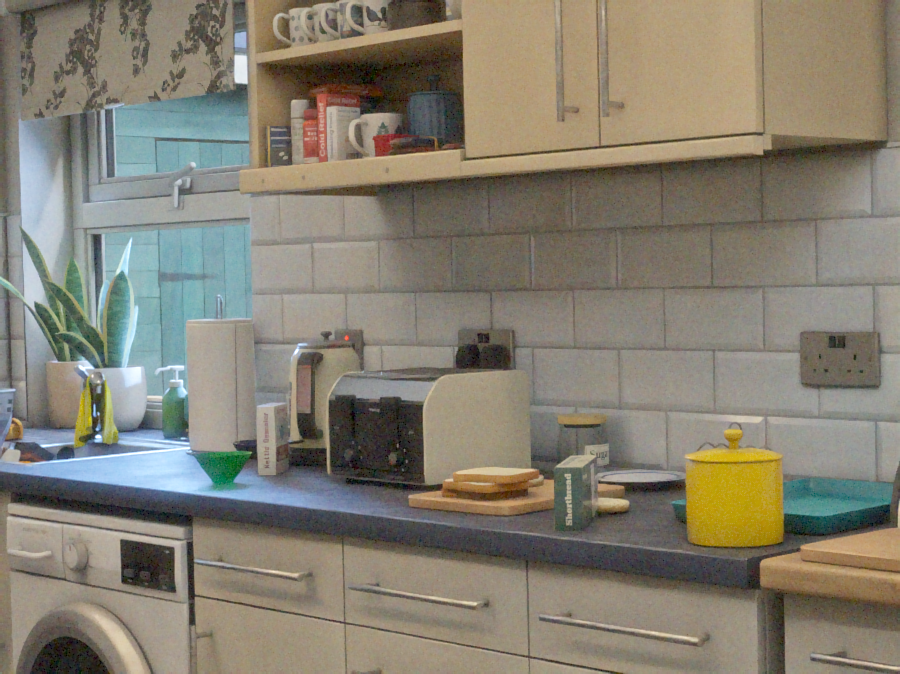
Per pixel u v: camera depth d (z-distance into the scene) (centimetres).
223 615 318.3
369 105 358.8
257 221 402.5
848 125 279.8
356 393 327.2
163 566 326.9
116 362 454.6
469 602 267.7
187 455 389.9
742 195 307.2
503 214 347.8
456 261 357.6
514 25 298.0
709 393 314.2
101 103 440.0
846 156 292.2
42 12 459.0
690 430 317.3
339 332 383.1
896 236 286.1
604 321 330.6
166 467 365.8
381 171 321.2
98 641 335.8
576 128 289.2
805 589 227.2
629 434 327.4
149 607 332.4
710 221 312.7
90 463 377.7
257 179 346.6
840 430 295.1
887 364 288.2
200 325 387.3
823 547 229.4
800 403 300.5
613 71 283.1
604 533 258.9
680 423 318.9
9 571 370.0
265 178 344.9
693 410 317.1
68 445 430.7
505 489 285.8
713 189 311.6
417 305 366.6
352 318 380.8
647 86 278.4
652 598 247.8
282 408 352.0
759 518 242.3
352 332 380.1
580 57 287.9
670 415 320.6
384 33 323.7
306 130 344.6
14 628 367.2
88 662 360.0
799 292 299.8
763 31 264.9
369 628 290.6
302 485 328.1
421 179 314.1
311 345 363.0
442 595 277.8
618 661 252.7
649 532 258.8
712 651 240.7
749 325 307.3
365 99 357.7
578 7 287.8
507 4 298.9
